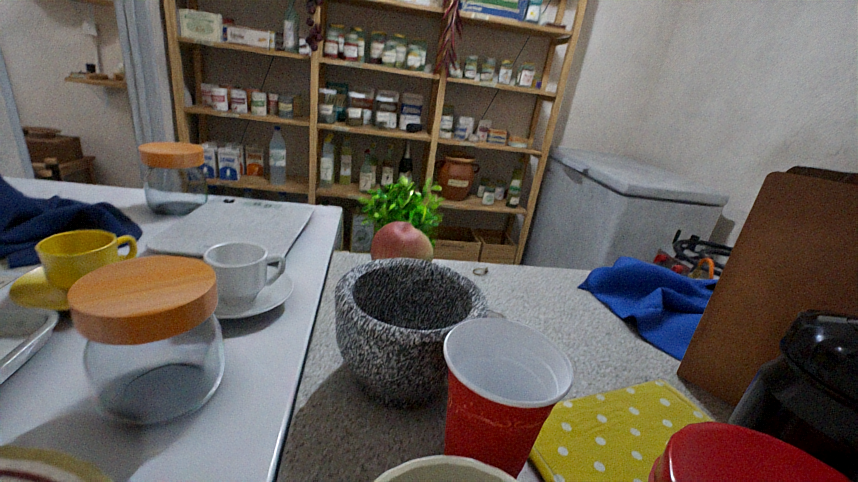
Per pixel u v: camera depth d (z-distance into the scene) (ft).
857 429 0.586
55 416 0.931
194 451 0.898
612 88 8.112
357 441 0.980
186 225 1.835
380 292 1.243
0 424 0.894
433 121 7.069
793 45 5.500
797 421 0.636
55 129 6.854
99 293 0.845
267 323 1.353
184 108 6.470
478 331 0.909
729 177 6.318
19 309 1.144
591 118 8.321
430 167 7.321
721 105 6.570
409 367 0.936
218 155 6.948
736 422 0.751
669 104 7.736
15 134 3.717
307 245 1.951
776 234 1.140
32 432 0.887
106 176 7.731
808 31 5.322
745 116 6.129
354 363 0.992
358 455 0.945
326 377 1.162
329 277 1.695
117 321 0.788
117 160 7.634
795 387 0.654
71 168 7.022
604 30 7.640
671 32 7.791
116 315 0.788
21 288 1.269
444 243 8.053
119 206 2.070
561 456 0.999
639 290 1.911
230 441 0.933
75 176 7.669
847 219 1.071
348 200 8.470
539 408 0.702
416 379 0.957
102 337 0.801
